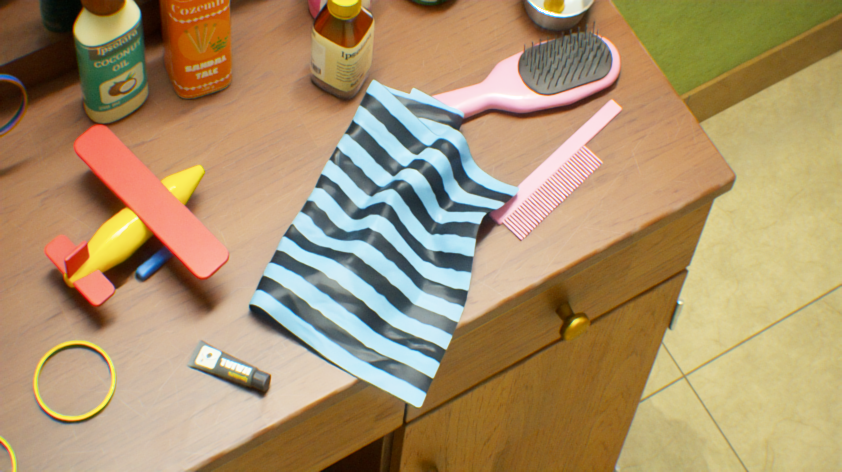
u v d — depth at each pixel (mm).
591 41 1556
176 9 1417
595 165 1510
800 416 2243
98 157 1422
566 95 1529
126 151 1427
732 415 2236
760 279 2343
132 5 1417
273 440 1402
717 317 2308
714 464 2199
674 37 2237
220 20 1446
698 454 2204
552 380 1663
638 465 2190
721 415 2235
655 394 2243
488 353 1522
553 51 1547
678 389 2249
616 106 1543
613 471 2010
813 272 2355
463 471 1716
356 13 1459
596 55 1547
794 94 2506
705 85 2389
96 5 1376
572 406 1754
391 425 1521
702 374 2263
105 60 1426
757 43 2393
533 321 1525
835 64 2540
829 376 2276
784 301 2329
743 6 2282
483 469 1745
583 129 1528
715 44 2321
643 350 1747
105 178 1412
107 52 1419
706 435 2219
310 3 1560
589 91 1537
